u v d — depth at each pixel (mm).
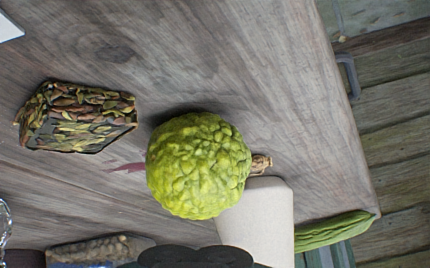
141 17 211
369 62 2234
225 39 240
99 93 257
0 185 383
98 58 236
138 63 247
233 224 470
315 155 449
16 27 196
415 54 2182
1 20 190
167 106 300
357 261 2069
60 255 638
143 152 367
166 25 220
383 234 2059
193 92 288
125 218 557
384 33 2226
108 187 435
